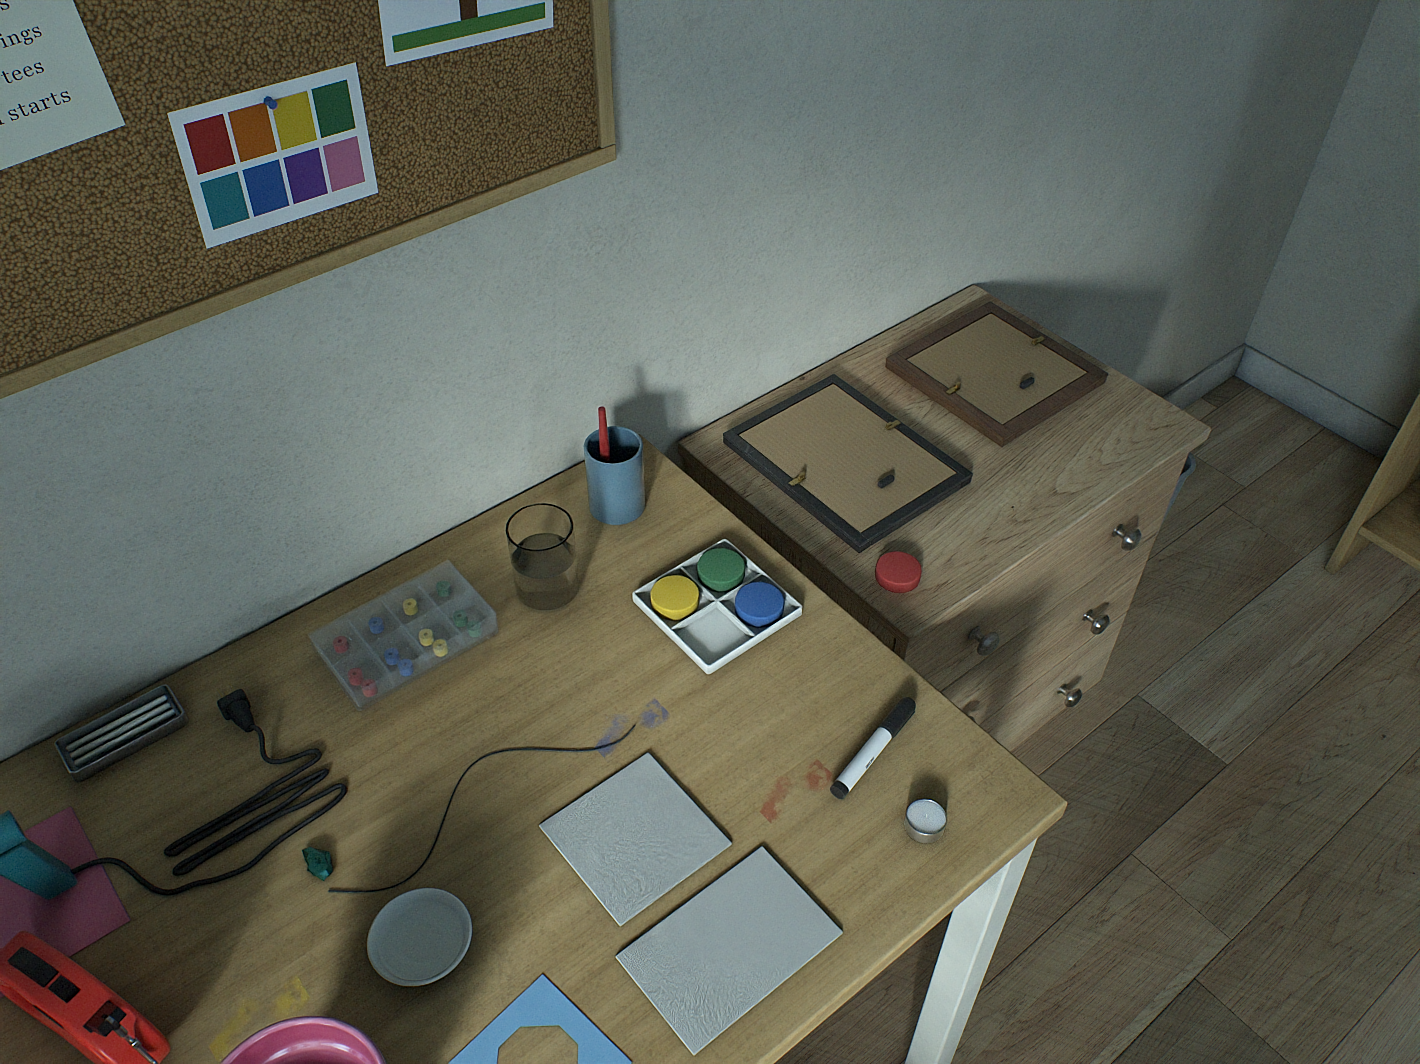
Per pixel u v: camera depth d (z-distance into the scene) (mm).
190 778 1197
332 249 1109
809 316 1664
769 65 1351
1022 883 1947
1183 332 2537
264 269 1079
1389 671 2250
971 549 1490
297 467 1246
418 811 1174
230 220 1031
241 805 1170
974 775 1208
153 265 1011
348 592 1366
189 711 1252
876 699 1271
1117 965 1855
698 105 1317
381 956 1062
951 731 1244
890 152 1575
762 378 1675
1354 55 2308
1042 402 1659
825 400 1659
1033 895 1933
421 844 1150
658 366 1520
